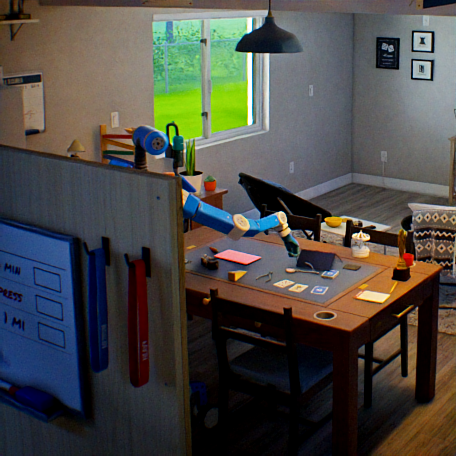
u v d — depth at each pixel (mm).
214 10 6740
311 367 3601
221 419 3599
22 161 1797
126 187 1631
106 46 5732
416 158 8591
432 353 4157
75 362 1776
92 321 1686
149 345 1659
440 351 4807
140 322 1601
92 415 1791
